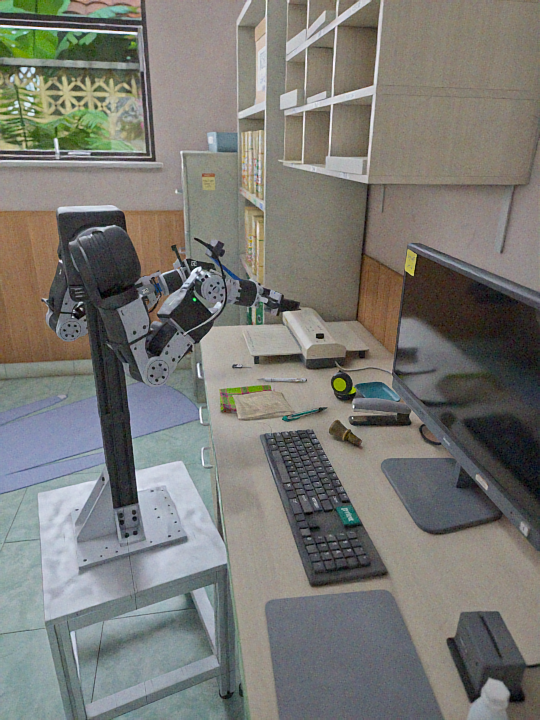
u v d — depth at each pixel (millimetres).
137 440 2528
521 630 706
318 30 1160
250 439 1149
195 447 2479
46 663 1444
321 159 1388
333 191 1756
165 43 2626
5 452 2401
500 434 776
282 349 1564
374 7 902
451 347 905
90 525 1212
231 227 2546
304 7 1466
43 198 2806
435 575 794
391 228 1624
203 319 1027
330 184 1745
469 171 945
